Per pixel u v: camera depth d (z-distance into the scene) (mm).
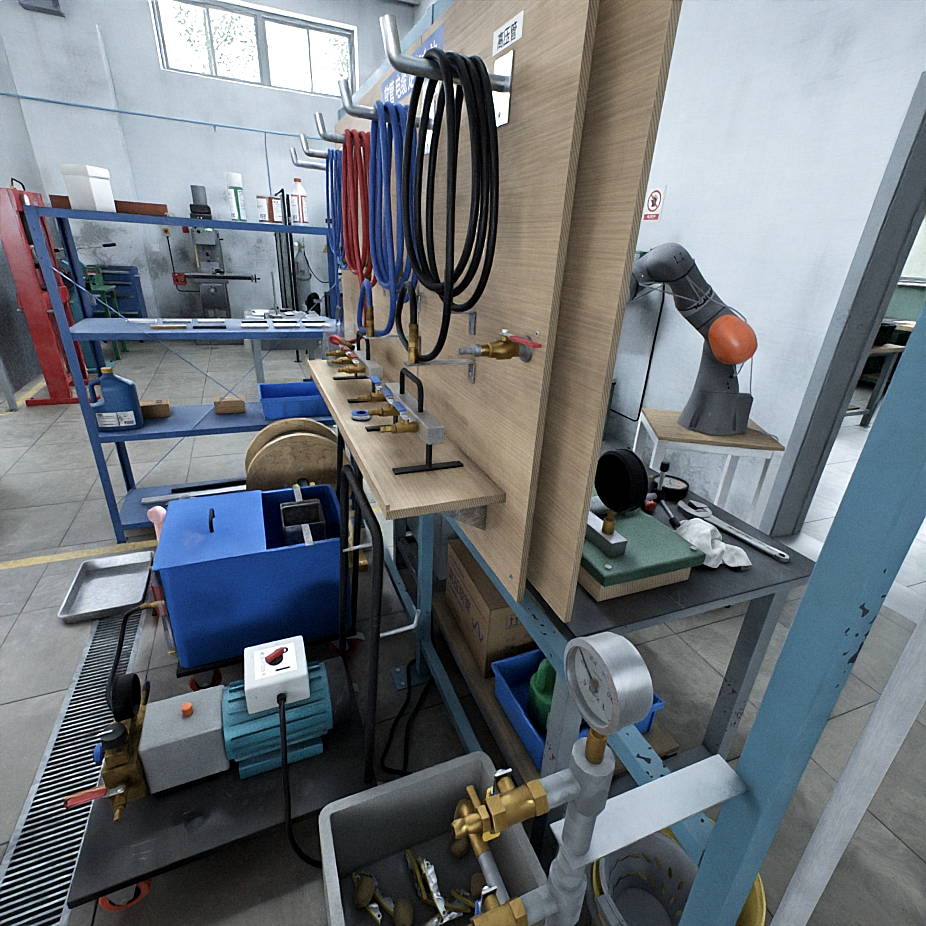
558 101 689
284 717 1234
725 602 1092
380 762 1543
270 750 1350
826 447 2727
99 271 5919
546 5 692
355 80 7200
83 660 1873
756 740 528
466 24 911
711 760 569
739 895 600
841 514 424
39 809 1421
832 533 433
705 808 521
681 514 1387
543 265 764
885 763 433
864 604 427
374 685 1211
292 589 1693
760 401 2860
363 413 1332
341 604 1573
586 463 812
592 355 768
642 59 621
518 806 414
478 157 766
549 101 707
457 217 1038
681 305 1976
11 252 3909
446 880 1176
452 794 1212
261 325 2503
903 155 2160
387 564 2189
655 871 1144
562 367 845
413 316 958
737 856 571
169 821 1243
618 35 653
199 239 6538
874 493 400
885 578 422
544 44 705
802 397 2644
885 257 2329
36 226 1979
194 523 1717
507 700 1481
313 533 1774
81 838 1348
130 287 6492
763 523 2915
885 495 394
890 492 391
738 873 574
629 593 1054
